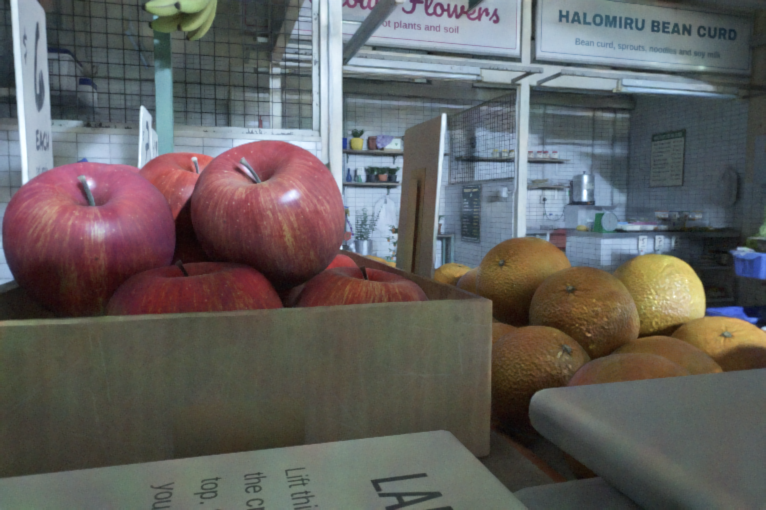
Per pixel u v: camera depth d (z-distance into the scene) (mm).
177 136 1948
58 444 196
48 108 385
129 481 113
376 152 6125
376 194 6384
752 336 374
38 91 353
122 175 273
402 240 464
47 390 194
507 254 470
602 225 5358
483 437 241
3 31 3410
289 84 5953
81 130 1865
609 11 5043
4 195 1822
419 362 230
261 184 266
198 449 208
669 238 5487
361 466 120
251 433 213
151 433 204
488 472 118
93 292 254
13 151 1819
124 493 109
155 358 203
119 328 199
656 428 117
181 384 206
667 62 5252
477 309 235
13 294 265
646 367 263
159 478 115
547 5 4873
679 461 102
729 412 127
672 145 6530
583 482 145
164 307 218
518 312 460
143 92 5646
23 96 314
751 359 364
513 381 335
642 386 145
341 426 223
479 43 4732
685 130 6350
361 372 223
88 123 1905
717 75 5438
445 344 232
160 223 269
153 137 950
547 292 396
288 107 6042
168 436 206
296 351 217
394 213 6410
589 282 384
